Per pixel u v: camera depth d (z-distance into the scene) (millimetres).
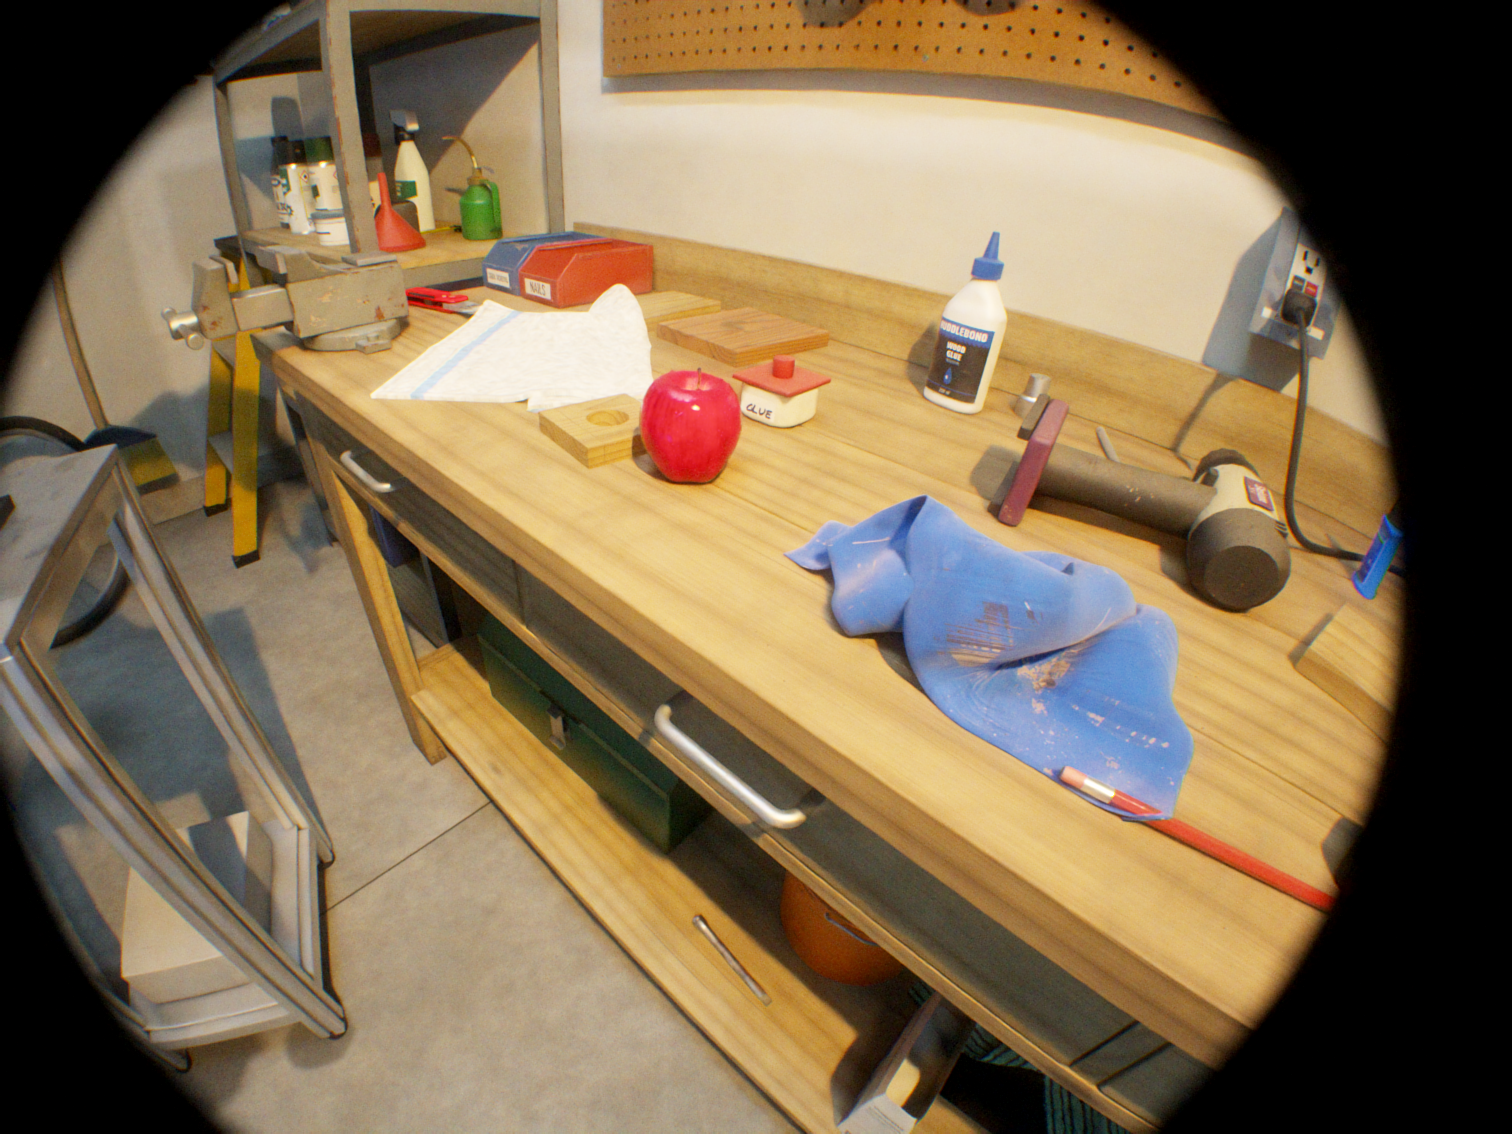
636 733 511
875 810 284
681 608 362
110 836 503
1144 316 582
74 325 1574
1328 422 481
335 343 721
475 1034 914
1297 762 280
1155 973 206
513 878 1131
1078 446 587
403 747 1354
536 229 1201
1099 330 619
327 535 1938
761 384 561
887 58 617
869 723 298
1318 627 372
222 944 650
